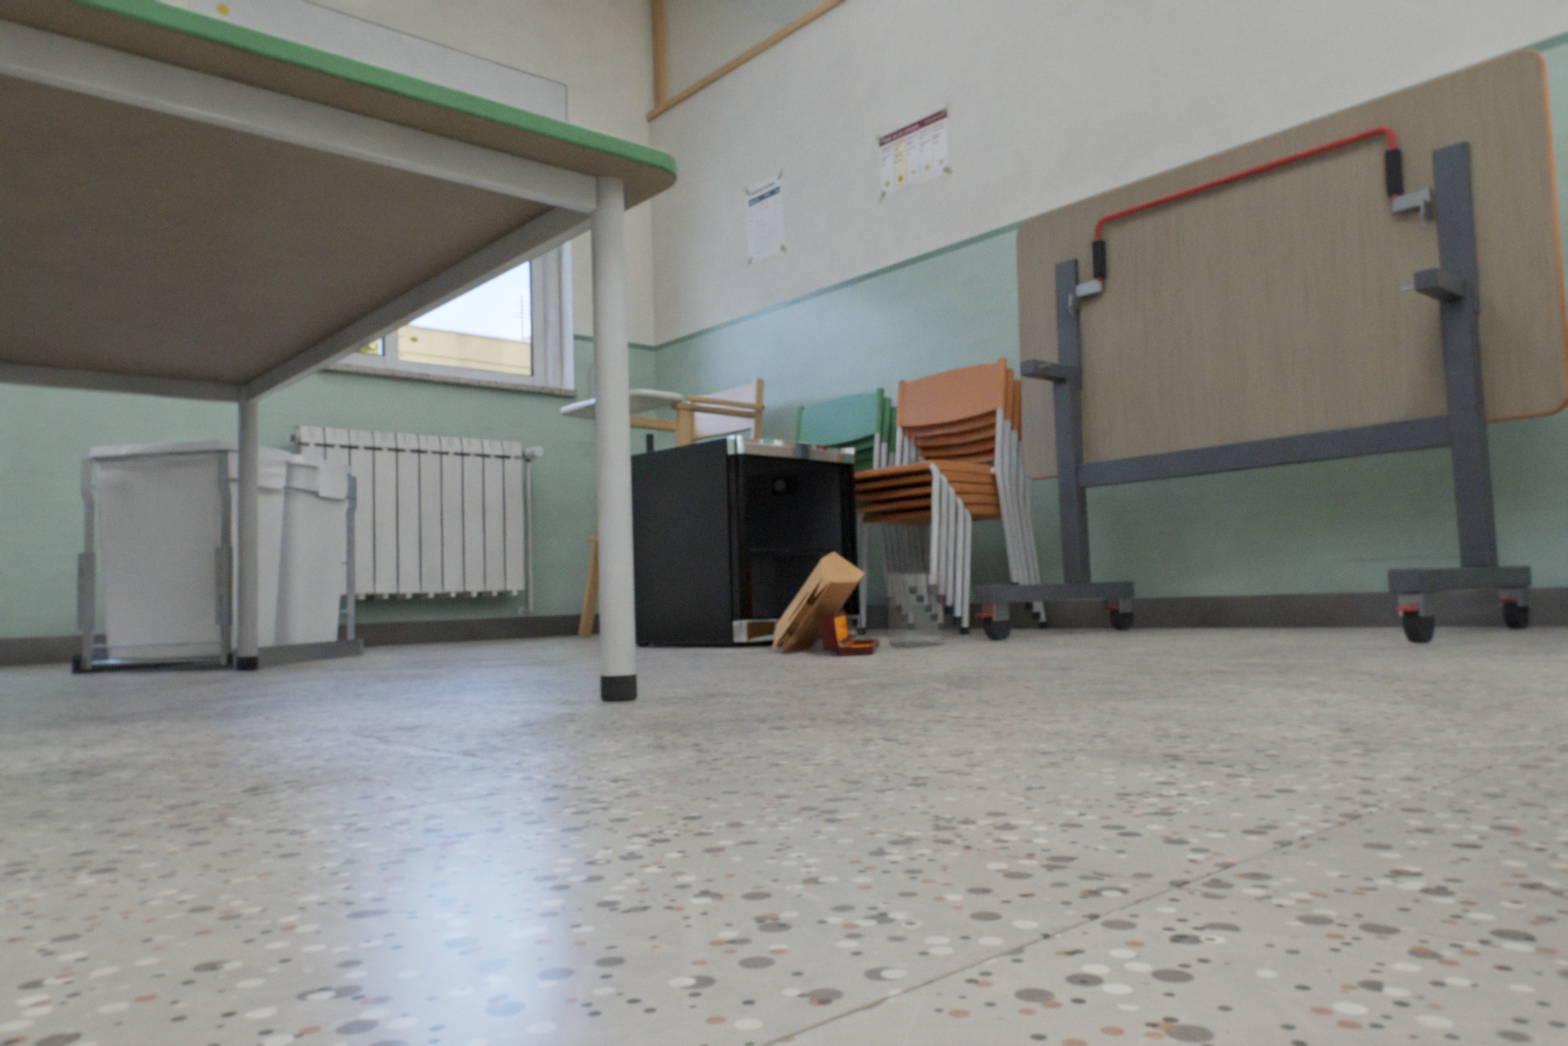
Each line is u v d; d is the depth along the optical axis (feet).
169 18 3.100
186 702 4.887
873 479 10.068
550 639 12.600
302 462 9.010
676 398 11.866
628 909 1.303
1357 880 1.321
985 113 11.112
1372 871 1.359
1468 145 7.038
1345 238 7.575
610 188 4.262
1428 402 7.122
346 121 3.627
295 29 12.509
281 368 7.222
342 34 12.863
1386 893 1.263
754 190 13.842
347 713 4.042
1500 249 6.868
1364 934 1.119
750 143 13.934
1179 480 9.433
